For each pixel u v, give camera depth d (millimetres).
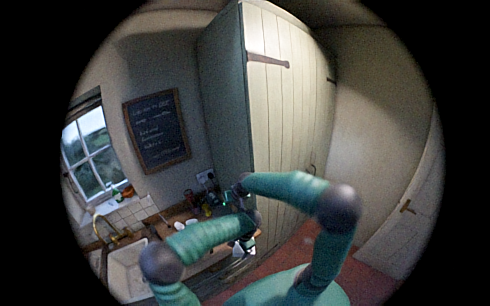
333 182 1296
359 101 795
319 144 973
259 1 247
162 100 601
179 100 678
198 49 571
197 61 636
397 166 670
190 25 472
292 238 1507
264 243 976
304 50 501
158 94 564
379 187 858
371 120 771
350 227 152
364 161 940
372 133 802
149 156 659
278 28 359
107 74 300
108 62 267
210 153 964
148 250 144
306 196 213
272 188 287
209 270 589
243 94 434
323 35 715
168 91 597
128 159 571
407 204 509
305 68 555
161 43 434
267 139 553
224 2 406
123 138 515
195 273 501
